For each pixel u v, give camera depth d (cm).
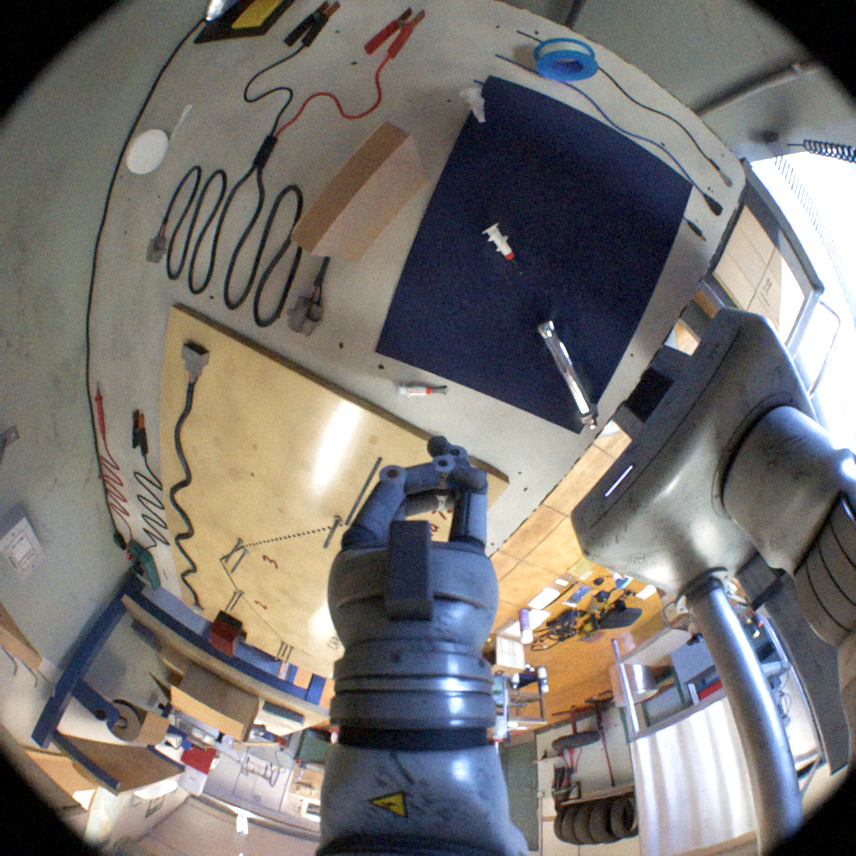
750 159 27.7
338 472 31.1
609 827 114.1
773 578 22.3
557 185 18.9
